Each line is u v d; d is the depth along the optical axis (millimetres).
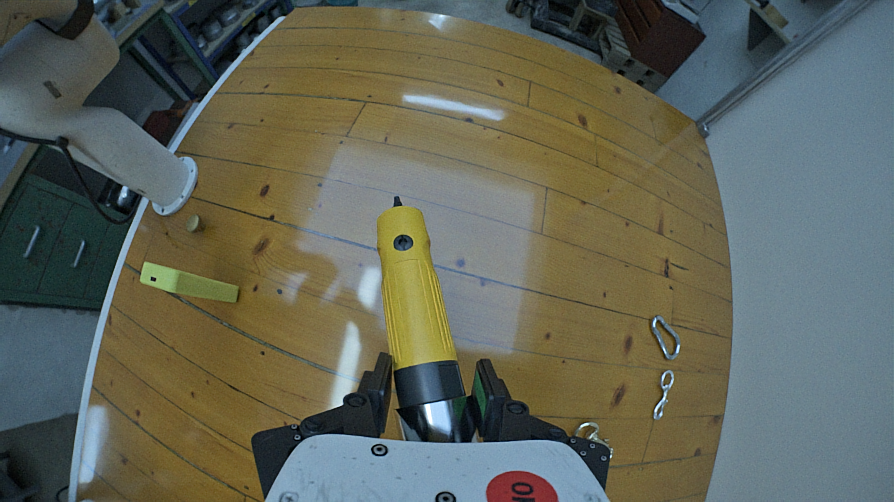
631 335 354
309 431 81
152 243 318
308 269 340
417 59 461
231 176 364
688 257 404
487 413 114
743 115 385
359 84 431
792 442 183
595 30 1911
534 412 316
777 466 188
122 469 204
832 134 192
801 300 238
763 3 543
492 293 354
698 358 352
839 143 182
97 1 377
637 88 528
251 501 237
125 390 245
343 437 72
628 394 329
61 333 535
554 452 70
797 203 263
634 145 459
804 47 208
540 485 55
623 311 363
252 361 298
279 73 433
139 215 330
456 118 423
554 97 465
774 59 268
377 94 426
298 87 423
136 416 238
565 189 406
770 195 323
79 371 604
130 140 211
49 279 449
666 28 1194
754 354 306
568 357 339
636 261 387
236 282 323
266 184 365
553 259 373
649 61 1515
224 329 304
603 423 315
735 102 398
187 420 256
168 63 993
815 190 228
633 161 446
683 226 422
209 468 240
